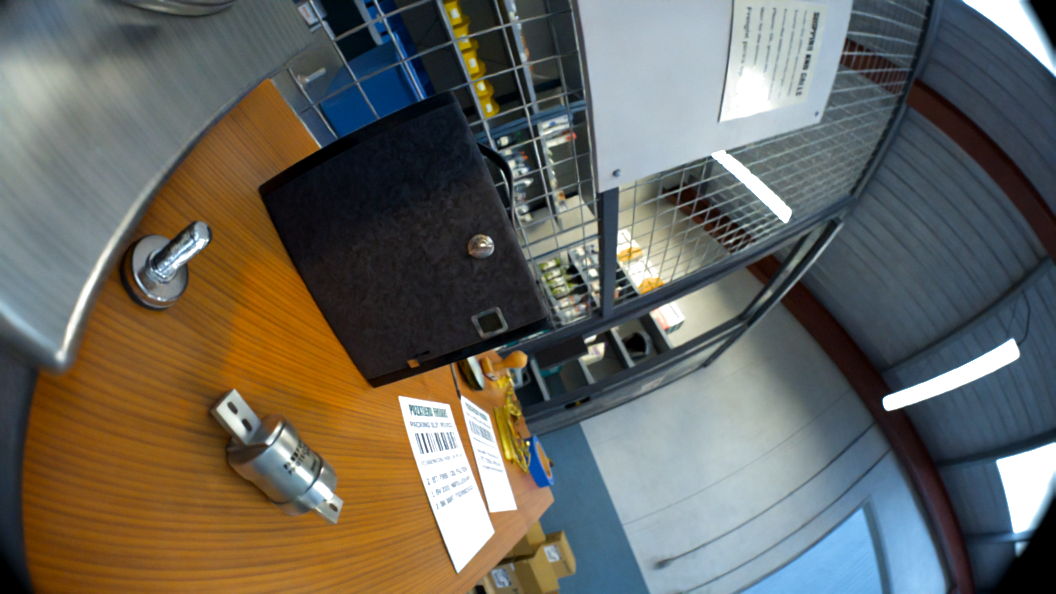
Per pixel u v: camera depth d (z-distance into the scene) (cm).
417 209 16.8
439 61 189.9
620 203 367.9
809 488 167.3
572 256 306.4
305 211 16.2
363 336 18.7
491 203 17.1
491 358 66.7
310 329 16.5
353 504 12.5
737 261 89.7
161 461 5.1
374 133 15.4
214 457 7.2
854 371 196.9
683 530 188.2
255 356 11.6
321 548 8.9
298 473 8.2
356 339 18.8
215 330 9.9
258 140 16.6
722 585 145.5
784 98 37.0
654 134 38.8
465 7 162.6
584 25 25.0
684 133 39.8
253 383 10.8
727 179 307.5
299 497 7.9
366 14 118.1
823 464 173.5
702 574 158.5
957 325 93.0
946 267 99.6
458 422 32.4
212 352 9.3
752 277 293.4
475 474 29.3
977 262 68.8
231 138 13.8
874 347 192.0
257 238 14.5
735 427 224.1
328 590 7.5
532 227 359.0
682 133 39.7
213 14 5.8
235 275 12.1
